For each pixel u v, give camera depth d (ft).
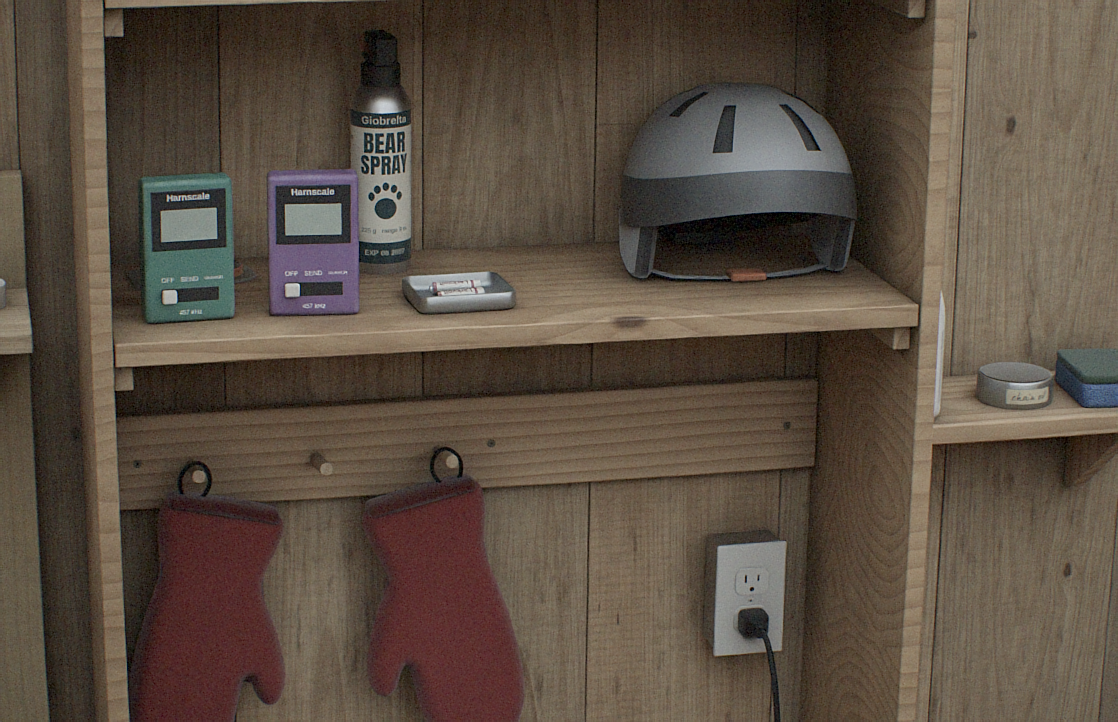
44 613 7.788
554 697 8.267
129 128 7.438
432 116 7.641
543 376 7.952
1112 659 8.725
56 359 7.578
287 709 8.063
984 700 8.649
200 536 7.573
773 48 7.829
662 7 7.712
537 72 7.678
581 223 7.842
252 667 7.721
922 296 7.195
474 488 7.751
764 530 8.247
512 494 8.037
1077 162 8.173
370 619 8.043
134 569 7.817
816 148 7.162
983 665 8.609
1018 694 8.674
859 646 7.858
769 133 7.093
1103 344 8.377
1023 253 8.217
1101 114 8.146
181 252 6.853
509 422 7.897
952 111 8.023
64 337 7.565
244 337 6.783
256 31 7.447
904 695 7.539
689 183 7.100
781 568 8.139
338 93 7.555
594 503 8.110
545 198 7.794
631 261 7.403
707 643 8.340
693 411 8.029
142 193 6.787
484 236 7.782
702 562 8.255
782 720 8.486
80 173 6.809
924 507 7.379
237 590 7.645
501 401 7.872
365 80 7.324
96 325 6.667
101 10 6.443
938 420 7.804
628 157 7.441
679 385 8.008
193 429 7.669
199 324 6.899
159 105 7.440
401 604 7.778
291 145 7.566
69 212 7.465
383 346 6.874
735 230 7.842
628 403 7.971
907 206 7.265
